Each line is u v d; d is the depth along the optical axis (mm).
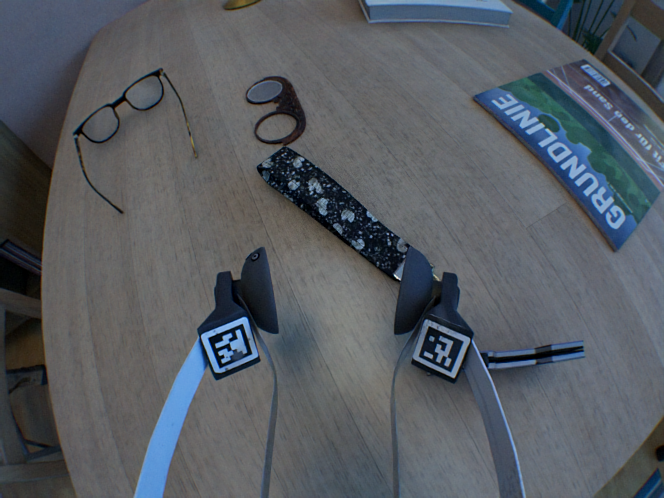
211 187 267
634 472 579
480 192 239
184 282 231
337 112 291
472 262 216
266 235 241
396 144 267
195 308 221
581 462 143
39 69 573
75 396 196
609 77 307
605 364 170
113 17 599
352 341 202
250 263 129
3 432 254
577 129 257
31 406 877
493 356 139
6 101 565
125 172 292
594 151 243
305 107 298
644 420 142
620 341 174
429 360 108
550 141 251
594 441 148
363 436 176
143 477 54
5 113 590
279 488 165
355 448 173
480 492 150
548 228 220
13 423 285
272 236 240
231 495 163
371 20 370
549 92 283
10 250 643
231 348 107
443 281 124
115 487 163
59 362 210
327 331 207
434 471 161
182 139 300
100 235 261
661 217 210
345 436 177
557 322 190
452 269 215
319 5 413
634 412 148
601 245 208
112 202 277
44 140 766
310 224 241
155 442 64
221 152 284
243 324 109
